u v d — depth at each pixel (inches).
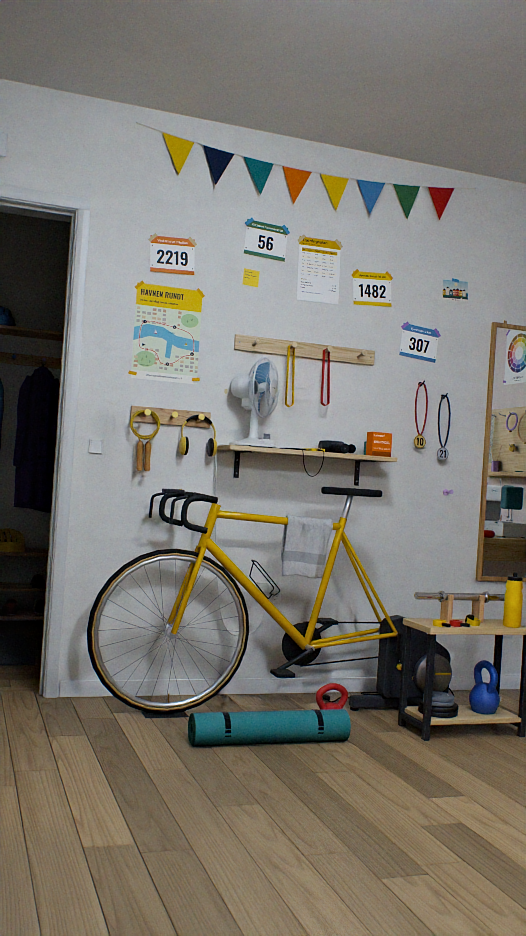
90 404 150.44
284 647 151.10
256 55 131.46
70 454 148.91
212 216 157.00
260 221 159.91
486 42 123.30
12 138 145.84
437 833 100.55
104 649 151.67
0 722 132.41
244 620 146.37
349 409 166.01
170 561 155.23
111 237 151.27
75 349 148.98
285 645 151.16
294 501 162.64
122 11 121.37
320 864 90.36
